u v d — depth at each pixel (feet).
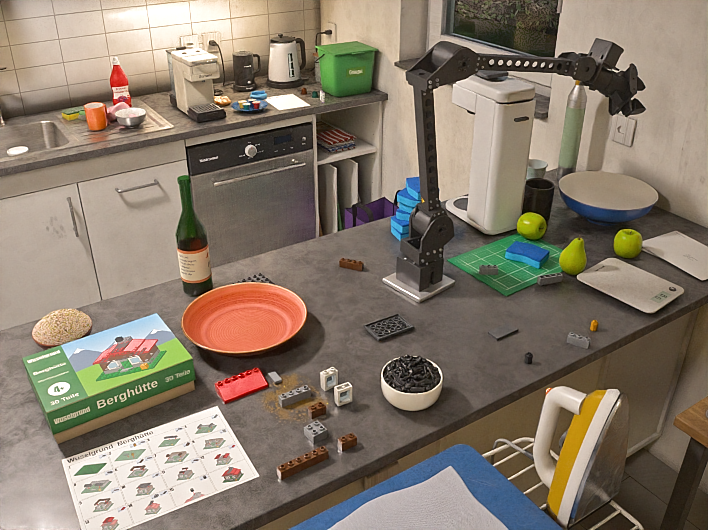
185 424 4.316
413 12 9.977
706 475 7.508
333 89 10.446
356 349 5.002
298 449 4.138
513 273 5.922
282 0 11.198
